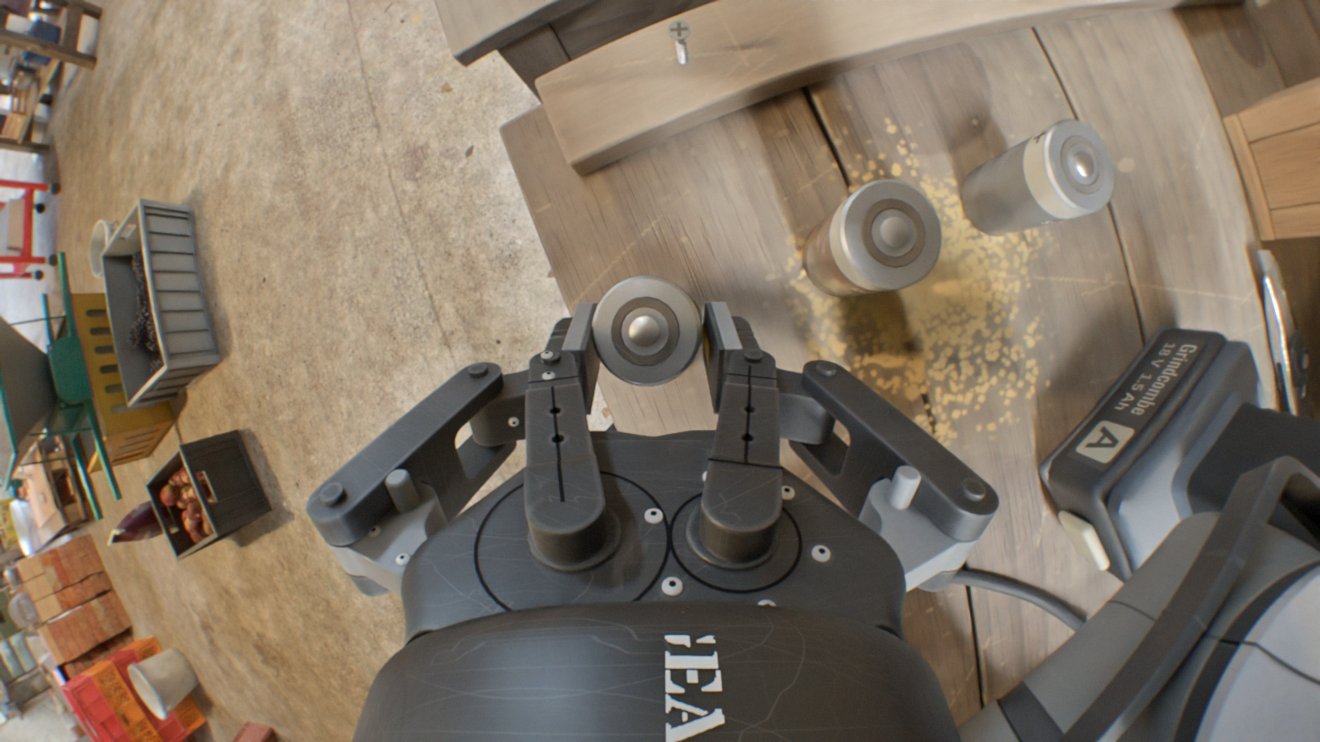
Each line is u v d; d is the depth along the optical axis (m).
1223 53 0.127
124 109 1.132
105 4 1.093
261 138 1.054
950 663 0.200
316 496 0.073
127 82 1.115
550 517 0.063
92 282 1.272
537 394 0.094
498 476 1.089
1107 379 0.171
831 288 0.166
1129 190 0.156
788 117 0.176
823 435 0.116
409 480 0.080
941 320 0.179
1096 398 0.173
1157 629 0.051
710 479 0.070
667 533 0.071
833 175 0.177
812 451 0.116
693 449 0.089
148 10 1.057
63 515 1.231
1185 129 0.143
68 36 0.927
